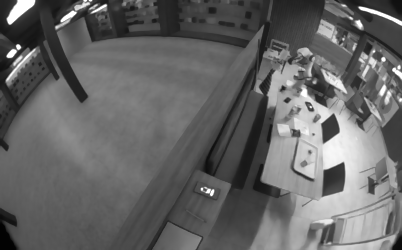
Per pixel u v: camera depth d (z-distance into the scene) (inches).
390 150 54.40
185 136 31.83
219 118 35.16
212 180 31.28
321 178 38.51
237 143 62.08
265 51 84.69
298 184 38.43
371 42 58.99
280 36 139.42
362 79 101.61
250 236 49.84
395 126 49.17
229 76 47.14
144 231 18.86
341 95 93.23
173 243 21.79
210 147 42.15
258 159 75.54
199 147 30.13
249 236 49.89
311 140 49.25
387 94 67.20
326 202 54.15
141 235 18.27
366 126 91.01
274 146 48.09
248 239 48.95
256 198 61.92
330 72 100.57
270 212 56.61
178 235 23.05
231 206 60.08
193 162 27.98
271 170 42.41
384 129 74.03
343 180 34.72
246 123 69.15
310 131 52.20
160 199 23.05
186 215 26.11
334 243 30.17
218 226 54.01
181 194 29.09
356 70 100.05
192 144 30.57
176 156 28.73
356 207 44.31
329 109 103.92
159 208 21.96
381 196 34.74
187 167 27.28
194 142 30.88
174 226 24.30
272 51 85.92
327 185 43.16
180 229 23.95
